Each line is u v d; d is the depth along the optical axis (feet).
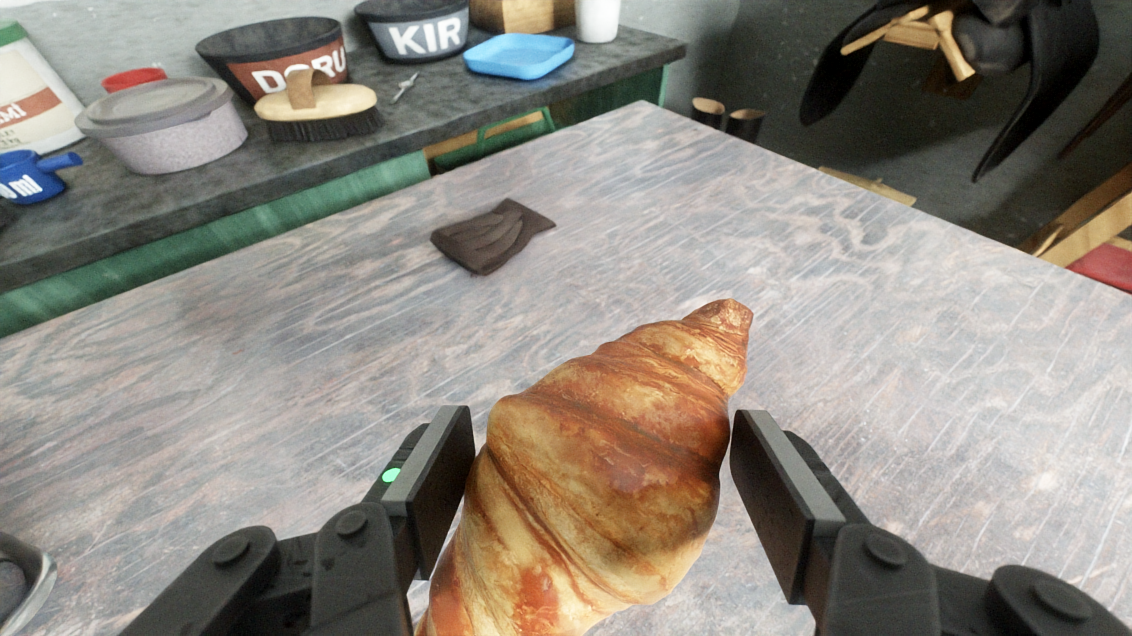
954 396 0.991
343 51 2.325
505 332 1.206
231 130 1.859
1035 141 3.555
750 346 1.124
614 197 1.666
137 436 1.036
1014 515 0.811
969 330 1.122
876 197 1.569
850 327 1.151
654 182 1.728
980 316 1.153
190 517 0.893
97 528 0.888
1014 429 0.929
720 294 1.264
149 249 1.616
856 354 1.088
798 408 0.992
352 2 2.803
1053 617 0.174
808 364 1.075
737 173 1.741
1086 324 1.115
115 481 0.958
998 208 3.949
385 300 1.326
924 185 4.334
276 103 1.815
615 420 0.316
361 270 1.435
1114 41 3.013
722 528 0.823
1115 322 1.114
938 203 4.309
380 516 0.243
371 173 1.960
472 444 0.383
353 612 0.175
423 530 0.274
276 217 1.823
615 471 0.285
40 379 1.178
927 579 0.192
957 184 4.111
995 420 0.945
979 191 4.002
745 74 5.325
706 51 5.167
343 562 0.215
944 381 1.020
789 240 1.423
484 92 2.216
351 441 0.995
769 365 1.079
